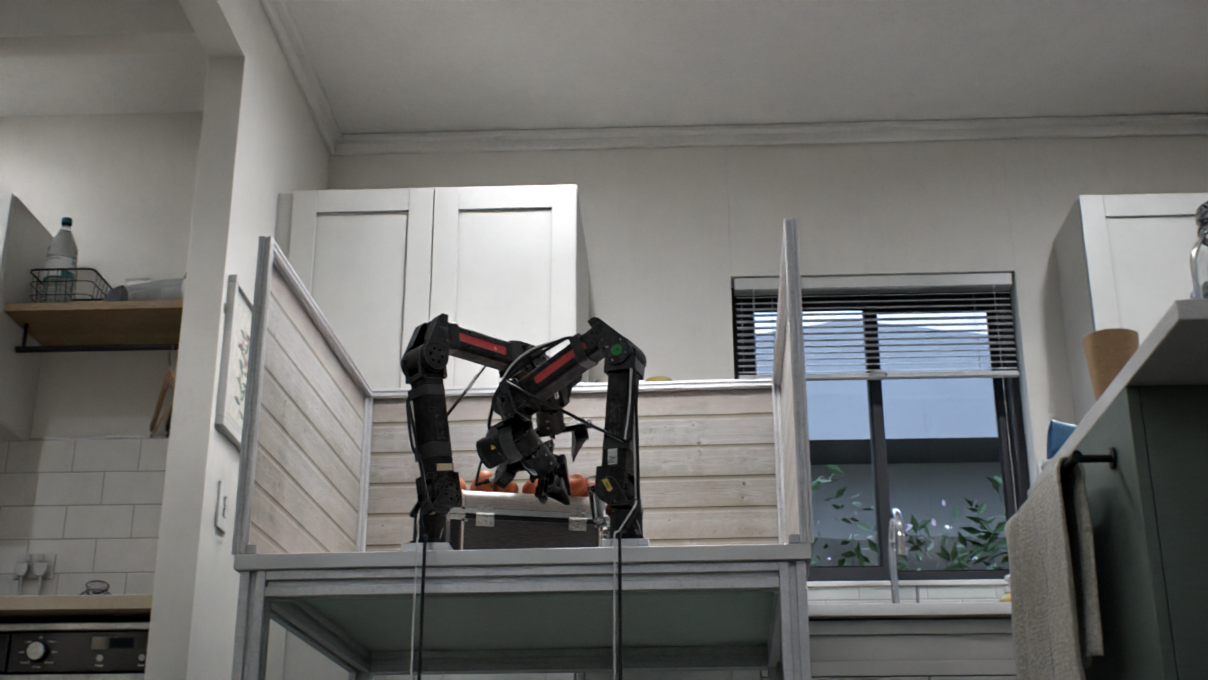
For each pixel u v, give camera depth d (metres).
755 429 3.851
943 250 4.941
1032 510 2.560
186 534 3.685
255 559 2.842
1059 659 2.366
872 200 5.016
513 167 5.120
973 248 4.938
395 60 4.710
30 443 4.607
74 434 4.620
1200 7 4.447
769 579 2.768
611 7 4.442
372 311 4.312
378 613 3.232
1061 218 4.962
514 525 3.122
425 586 2.810
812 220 5.000
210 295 3.907
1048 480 2.441
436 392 2.963
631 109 4.992
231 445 3.958
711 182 5.066
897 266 4.928
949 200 5.003
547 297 4.302
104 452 4.586
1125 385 2.276
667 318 4.901
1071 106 4.979
